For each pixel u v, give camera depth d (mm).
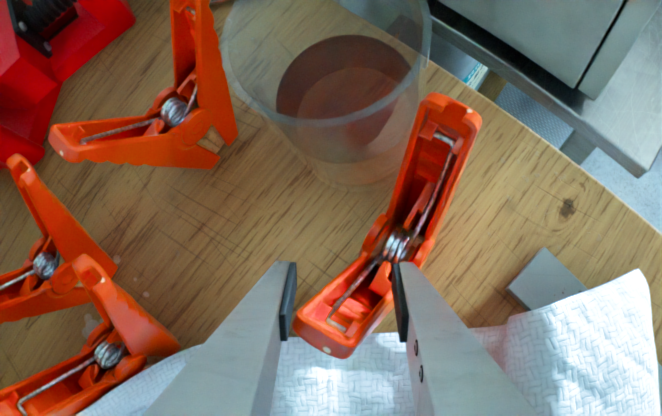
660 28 399
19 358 255
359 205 247
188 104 222
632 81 392
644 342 176
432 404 95
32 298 203
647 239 222
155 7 294
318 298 155
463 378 103
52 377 185
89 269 166
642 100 387
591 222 229
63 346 252
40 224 208
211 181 261
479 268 232
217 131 247
